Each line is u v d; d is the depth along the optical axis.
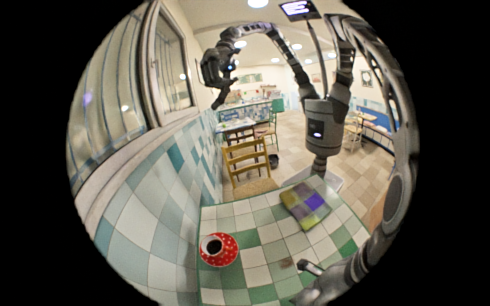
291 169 1.708
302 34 1.465
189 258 0.299
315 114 0.629
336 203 0.344
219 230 0.383
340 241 0.187
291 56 0.581
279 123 4.134
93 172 0.081
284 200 0.449
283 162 1.927
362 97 1.690
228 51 0.294
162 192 0.366
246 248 0.296
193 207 0.594
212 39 1.823
